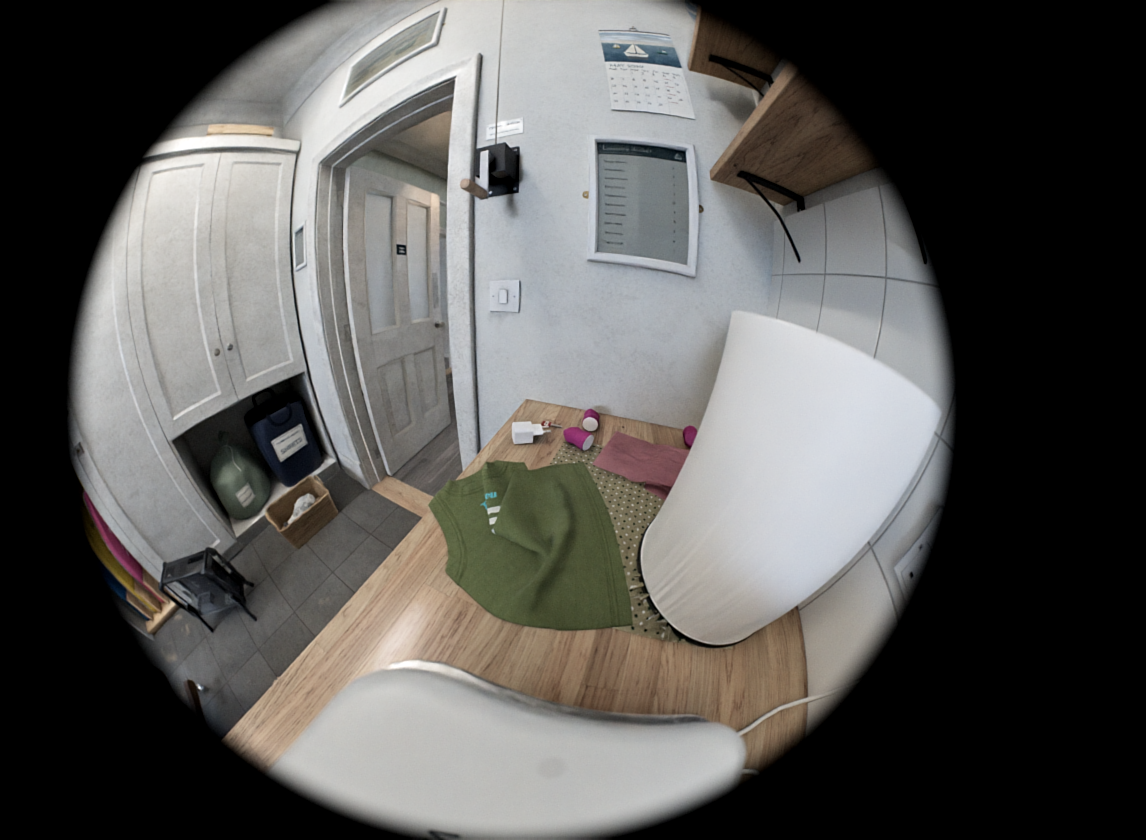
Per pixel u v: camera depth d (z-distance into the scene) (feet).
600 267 1.622
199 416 1.917
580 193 1.399
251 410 3.671
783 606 0.255
